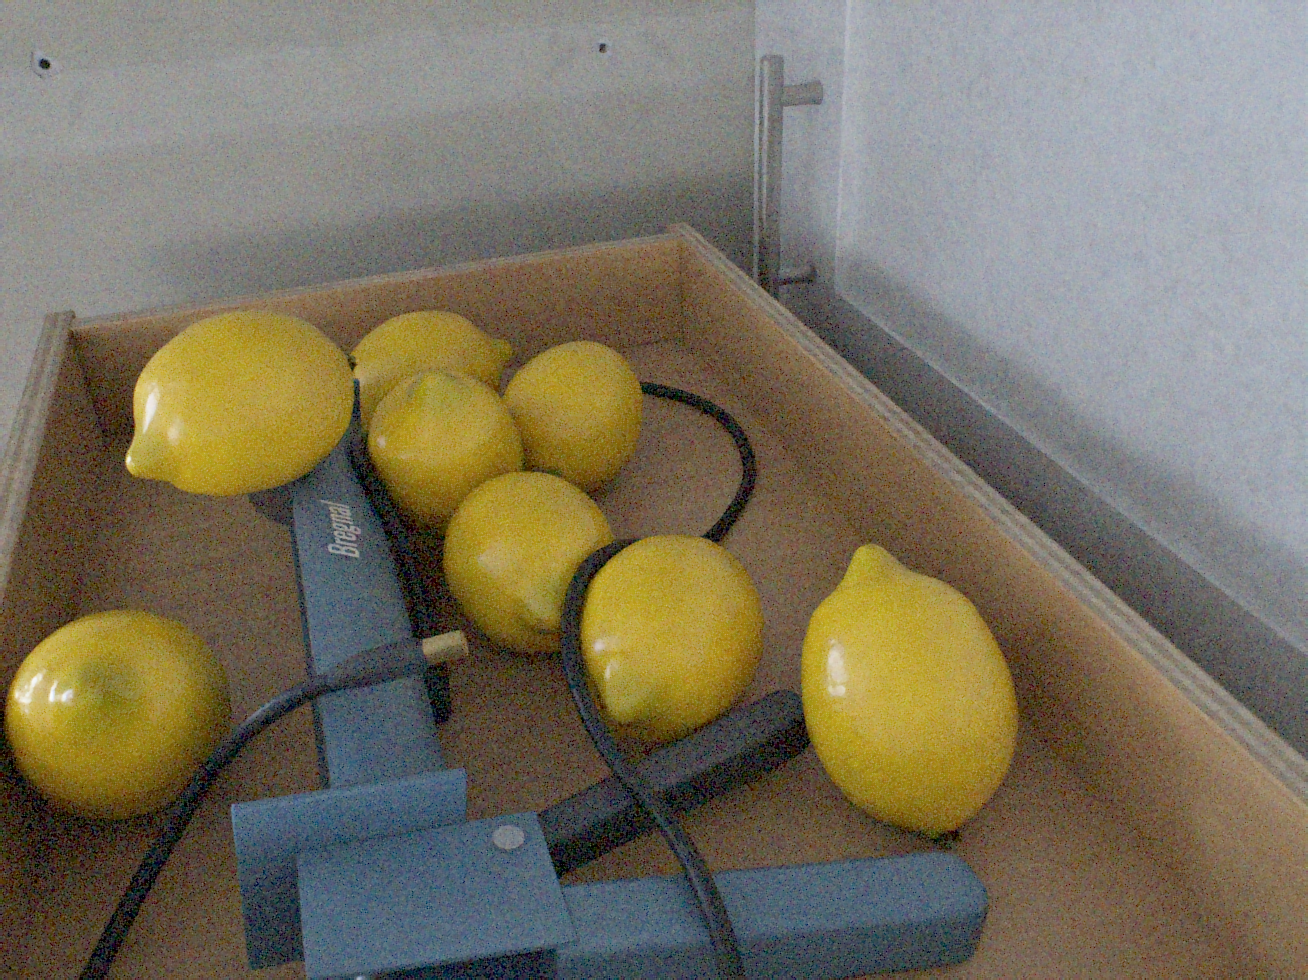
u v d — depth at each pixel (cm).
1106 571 44.2
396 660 29.7
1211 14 35.2
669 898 27.9
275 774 36.3
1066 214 43.6
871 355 59.3
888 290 57.9
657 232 75.2
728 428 54.1
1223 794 29.1
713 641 34.0
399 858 28.1
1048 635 35.2
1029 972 29.5
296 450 37.9
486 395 43.0
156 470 36.4
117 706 30.5
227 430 36.2
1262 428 36.5
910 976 29.5
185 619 43.4
